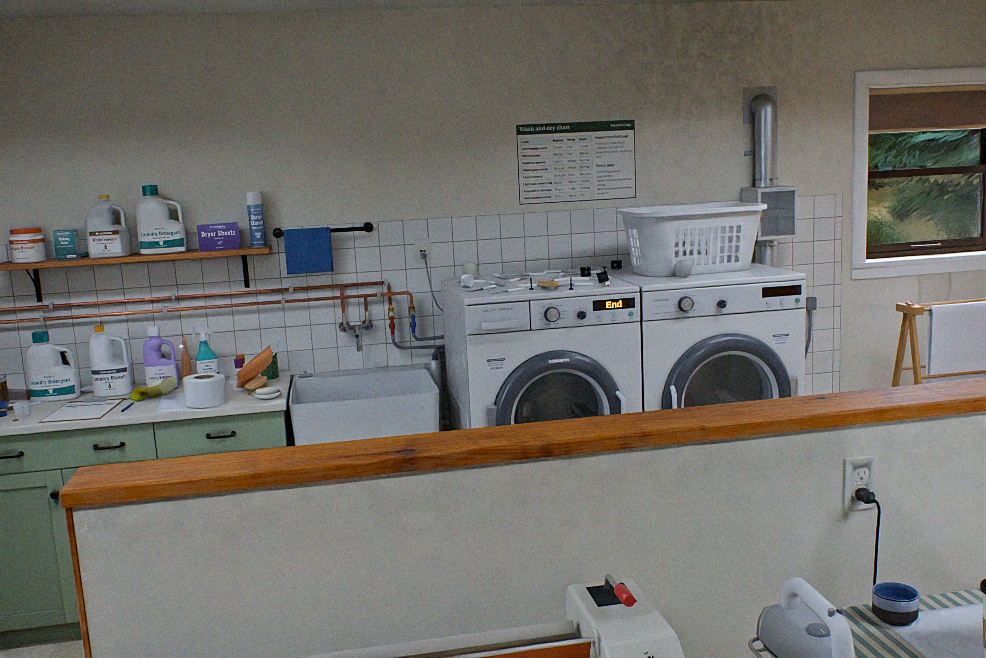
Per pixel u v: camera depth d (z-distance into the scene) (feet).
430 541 5.917
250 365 12.623
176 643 5.731
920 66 14.979
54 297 13.211
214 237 13.061
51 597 12.019
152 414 11.786
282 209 13.572
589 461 6.022
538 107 13.994
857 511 6.436
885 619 5.814
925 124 15.286
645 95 14.255
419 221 13.954
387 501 5.824
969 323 14.369
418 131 13.737
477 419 11.873
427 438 6.109
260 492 5.672
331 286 13.786
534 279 13.157
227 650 5.796
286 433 12.368
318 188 13.614
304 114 13.412
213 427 12.007
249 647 5.818
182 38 12.959
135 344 13.512
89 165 13.011
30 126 12.797
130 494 5.496
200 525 5.639
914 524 6.535
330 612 5.875
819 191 15.017
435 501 5.880
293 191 13.558
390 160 13.733
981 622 5.821
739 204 13.579
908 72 14.903
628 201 14.479
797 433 6.256
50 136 12.862
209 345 13.706
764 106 14.276
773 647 5.642
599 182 14.339
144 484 5.504
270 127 13.358
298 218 13.633
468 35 13.642
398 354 14.225
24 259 12.552
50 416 11.870
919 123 15.235
